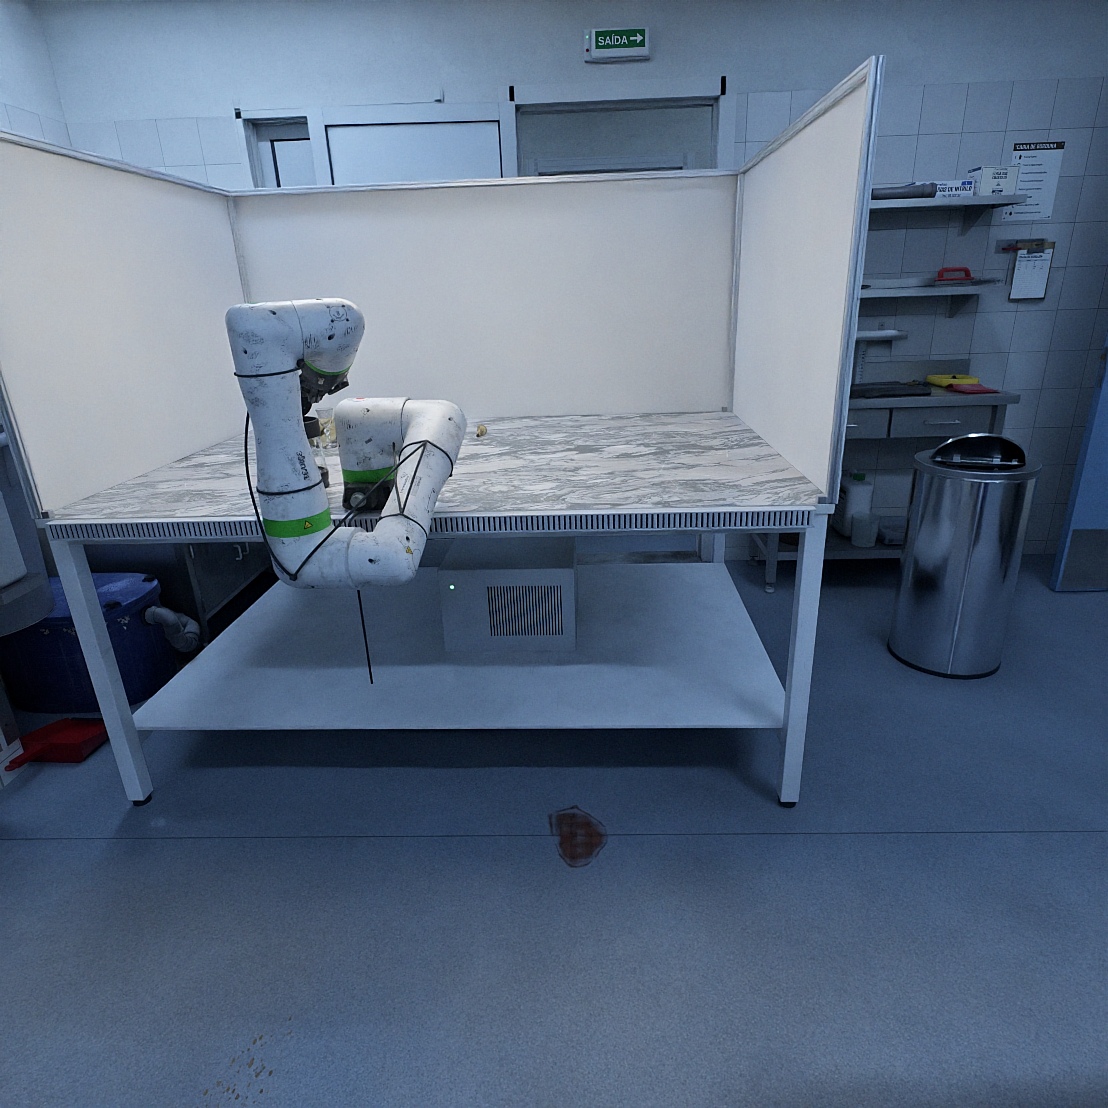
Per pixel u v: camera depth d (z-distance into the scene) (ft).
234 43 9.519
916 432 9.744
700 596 8.740
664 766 6.874
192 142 9.950
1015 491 7.399
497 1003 4.639
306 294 8.949
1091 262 10.189
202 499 5.949
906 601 8.371
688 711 6.386
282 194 8.554
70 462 5.957
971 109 9.565
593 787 6.619
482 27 9.382
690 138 14.776
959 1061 4.200
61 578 5.774
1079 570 10.170
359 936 5.160
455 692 6.822
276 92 9.708
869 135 4.419
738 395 8.769
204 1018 4.608
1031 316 10.468
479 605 7.390
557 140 14.853
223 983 4.840
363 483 5.366
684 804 6.361
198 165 10.053
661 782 6.654
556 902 5.389
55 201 5.838
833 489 5.210
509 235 8.607
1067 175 9.812
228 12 9.398
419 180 9.787
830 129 5.219
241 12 9.394
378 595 9.099
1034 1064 4.170
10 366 5.363
